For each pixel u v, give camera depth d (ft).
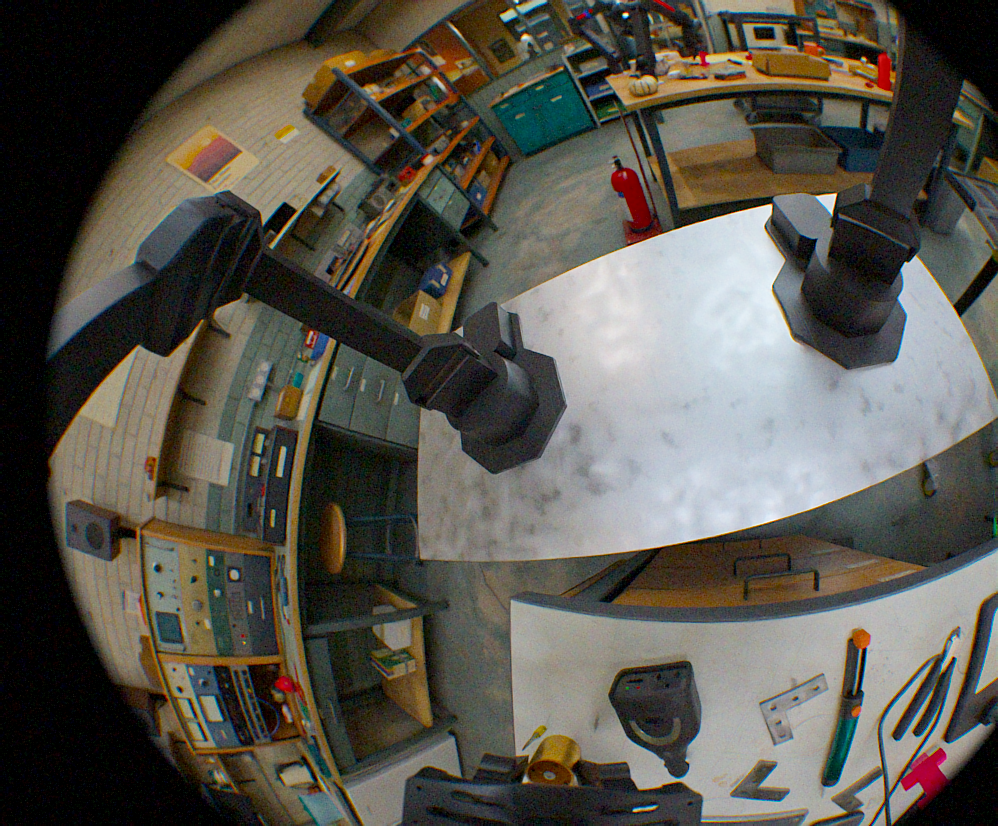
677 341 1.191
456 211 5.558
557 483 1.255
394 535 5.320
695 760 0.417
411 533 5.077
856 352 0.780
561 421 1.337
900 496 1.878
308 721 1.348
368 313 0.751
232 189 1.792
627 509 1.088
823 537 2.289
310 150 3.053
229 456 2.508
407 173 4.522
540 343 1.538
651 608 0.740
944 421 0.522
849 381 0.800
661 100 1.867
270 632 1.927
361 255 3.481
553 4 5.493
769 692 0.432
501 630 3.660
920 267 0.631
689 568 1.560
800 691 0.382
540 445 1.315
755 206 3.733
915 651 0.233
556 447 1.309
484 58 9.046
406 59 3.561
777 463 0.879
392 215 3.800
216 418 2.344
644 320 1.294
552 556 1.163
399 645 3.429
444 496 1.544
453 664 3.806
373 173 4.878
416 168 5.195
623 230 4.879
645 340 1.262
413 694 3.312
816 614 0.460
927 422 0.574
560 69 4.824
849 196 0.446
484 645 3.691
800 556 1.326
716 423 1.026
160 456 1.174
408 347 0.909
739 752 0.375
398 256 6.016
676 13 1.029
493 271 6.328
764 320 1.030
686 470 1.030
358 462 4.889
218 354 2.355
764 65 1.162
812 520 2.413
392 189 4.915
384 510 5.253
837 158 2.311
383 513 5.229
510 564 3.935
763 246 1.104
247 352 2.871
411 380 0.989
